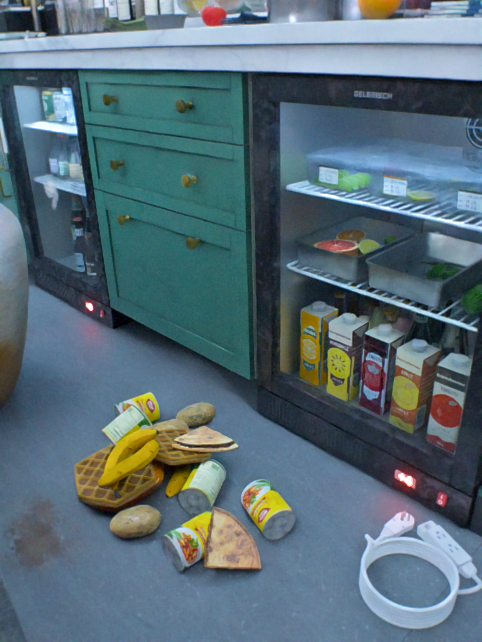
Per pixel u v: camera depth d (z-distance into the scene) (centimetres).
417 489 122.7
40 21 219.2
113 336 199.3
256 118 119.9
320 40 98.6
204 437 131.3
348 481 131.9
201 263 151.6
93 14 189.0
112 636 98.7
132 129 154.3
